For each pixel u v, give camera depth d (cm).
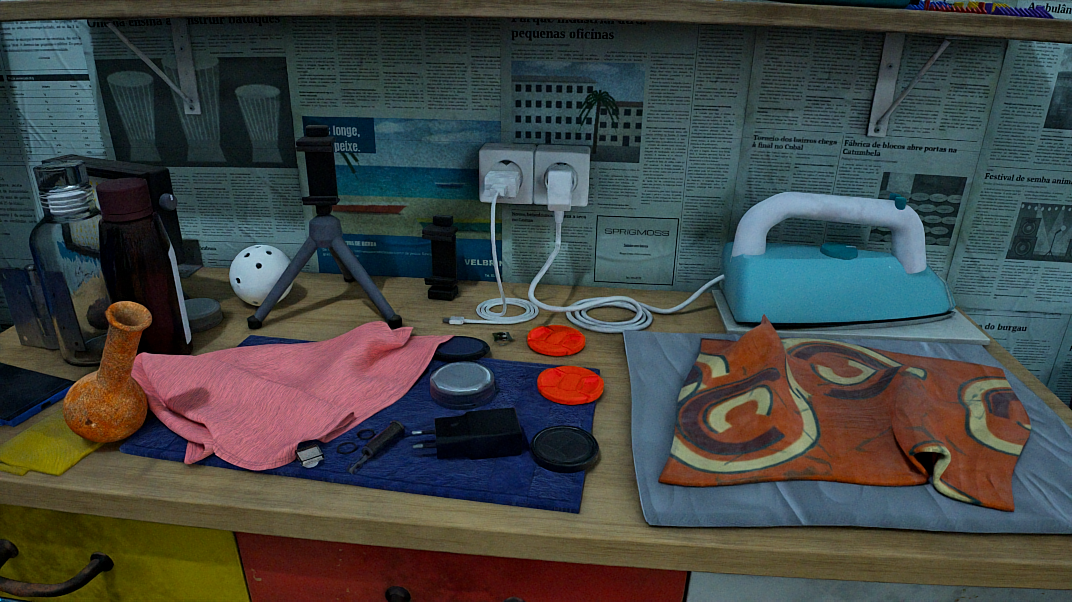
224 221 90.3
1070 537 47.2
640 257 87.0
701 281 87.7
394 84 81.1
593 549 48.0
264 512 49.5
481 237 88.0
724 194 82.9
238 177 87.7
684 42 76.3
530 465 54.0
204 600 57.1
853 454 54.3
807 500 49.8
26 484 51.0
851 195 81.4
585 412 61.2
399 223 88.2
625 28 76.1
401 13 61.8
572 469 53.0
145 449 54.6
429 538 49.0
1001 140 77.0
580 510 50.0
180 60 81.7
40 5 64.2
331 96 82.2
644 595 52.0
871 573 46.7
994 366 69.3
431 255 89.6
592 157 82.5
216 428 54.6
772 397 59.0
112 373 52.4
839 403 61.4
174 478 52.0
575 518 49.2
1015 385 65.9
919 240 74.7
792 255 76.7
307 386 61.6
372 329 69.1
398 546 49.6
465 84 80.3
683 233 85.3
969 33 58.0
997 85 74.8
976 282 84.1
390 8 61.7
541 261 88.5
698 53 76.6
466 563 52.3
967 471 52.1
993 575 45.9
